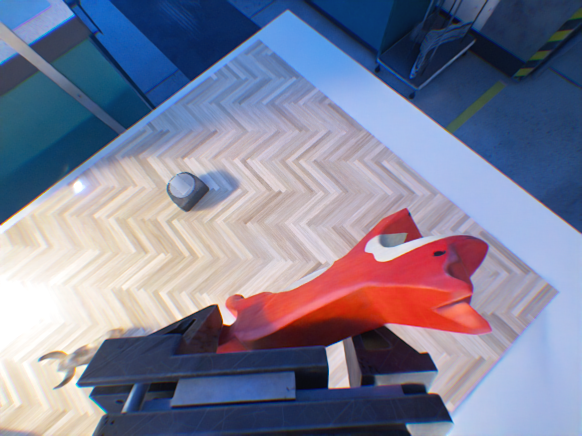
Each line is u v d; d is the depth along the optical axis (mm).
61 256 533
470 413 408
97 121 674
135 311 491
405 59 1381
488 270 460
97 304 501
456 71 1437
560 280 448
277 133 568
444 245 96
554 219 475
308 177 535
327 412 71
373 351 111
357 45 1540
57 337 490
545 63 1293
